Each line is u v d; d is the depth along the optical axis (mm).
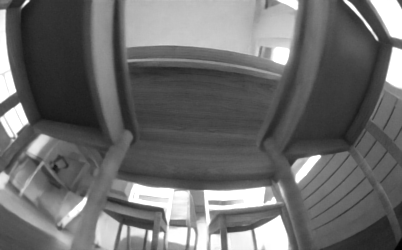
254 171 794
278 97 208
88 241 82
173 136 616
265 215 531
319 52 114
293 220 126
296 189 153
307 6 105
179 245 1657
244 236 1344
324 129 248
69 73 169
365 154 248
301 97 166
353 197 254
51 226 631
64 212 1482
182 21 1606
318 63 121
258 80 459
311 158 671
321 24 94
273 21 1054
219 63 392
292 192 153
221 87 480
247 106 524
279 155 214
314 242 80
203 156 695
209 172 783
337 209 320
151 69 438
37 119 206
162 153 685
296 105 179
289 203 147
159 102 516
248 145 652
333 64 154
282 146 214
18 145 132
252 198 1426
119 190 2601
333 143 248
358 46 113
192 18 1580
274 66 422
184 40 1782
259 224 680
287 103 204
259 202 1244
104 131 186
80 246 69
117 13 126
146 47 391
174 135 613
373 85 137
